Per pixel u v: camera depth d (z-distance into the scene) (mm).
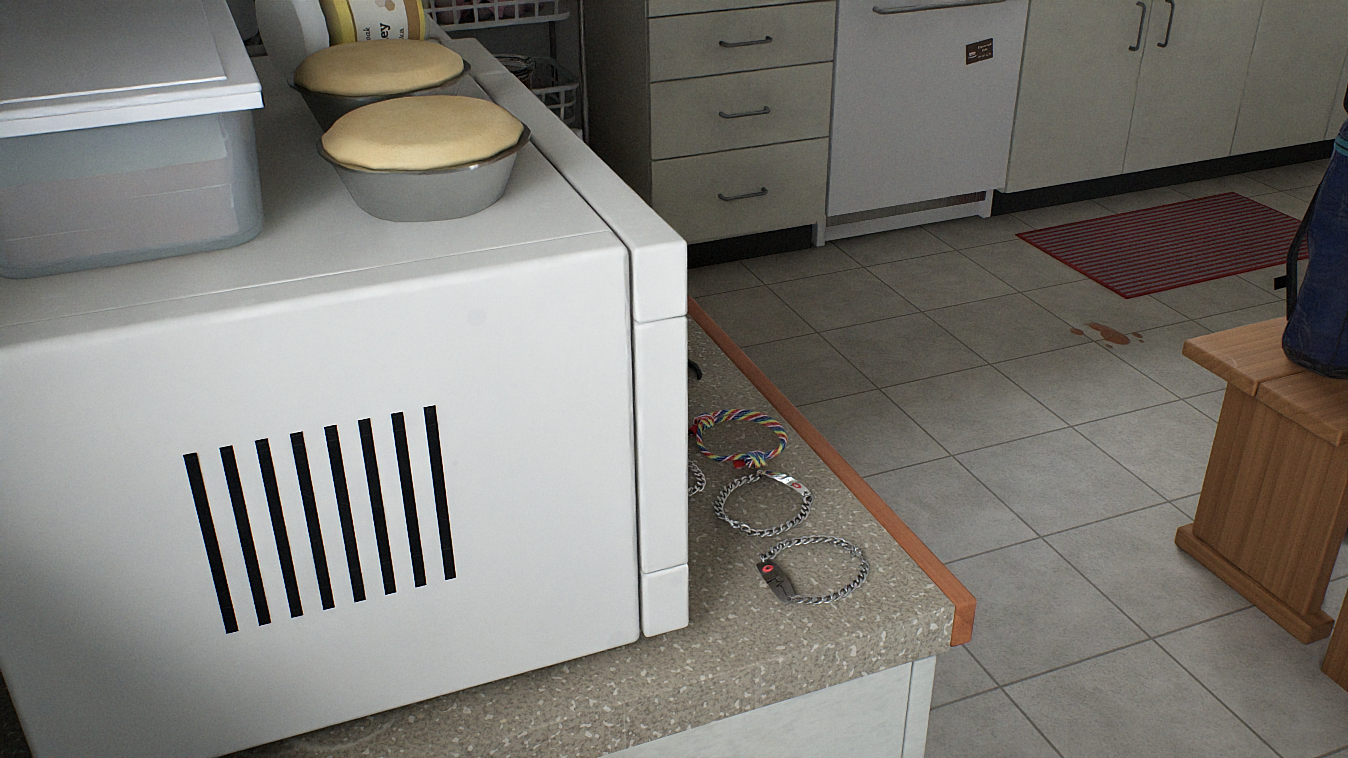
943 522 2345
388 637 651
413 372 586
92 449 543
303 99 826
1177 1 3513
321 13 817
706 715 729
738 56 3074
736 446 935
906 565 806
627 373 633
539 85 3539
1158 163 3768
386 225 626
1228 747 1838
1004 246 3514
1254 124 3846
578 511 661
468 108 653
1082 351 2949
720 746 749
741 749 757
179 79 561
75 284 566
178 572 587
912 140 3386
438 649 668
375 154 605
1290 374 1941
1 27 654
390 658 658
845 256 3461
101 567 571
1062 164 3627
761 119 3180
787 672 739
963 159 3481
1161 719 1890
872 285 3289
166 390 544
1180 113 3710
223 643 614
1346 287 1846
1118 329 3049
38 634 574
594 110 3488
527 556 662
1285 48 3750
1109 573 2204
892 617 760
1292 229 3592
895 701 793
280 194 667
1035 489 2439
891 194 3442
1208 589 2163
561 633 696
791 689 747
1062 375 2846
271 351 554
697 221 3246
